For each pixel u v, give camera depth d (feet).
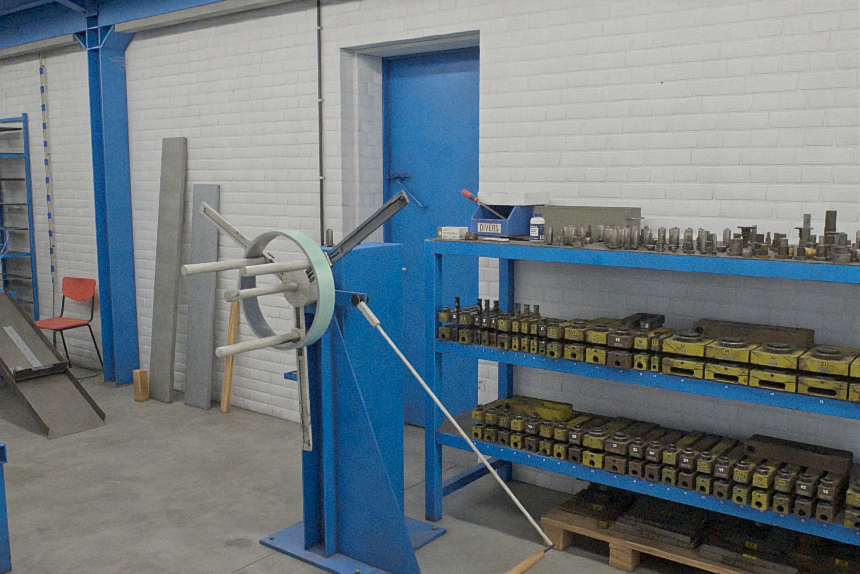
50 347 18.692
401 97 16.758
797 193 11.057
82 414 17.547
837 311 10.898
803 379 9.066
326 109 16.264
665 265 9.951
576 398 13.469
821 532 9.138
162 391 19.344
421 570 11.083
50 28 21.040
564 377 13.583
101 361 22.021
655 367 10.207
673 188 12.112
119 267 20.589
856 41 10.426
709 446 10.436
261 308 18.083
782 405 9.266
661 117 12.121
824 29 10.636
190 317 19.010
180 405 19.080
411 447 16.125
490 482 14.272
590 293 13.127
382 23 15.165
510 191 13.846
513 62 13.564
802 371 9.361
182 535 12.159
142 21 18.583
